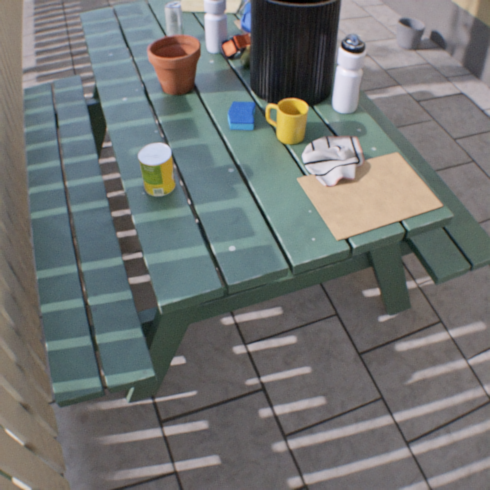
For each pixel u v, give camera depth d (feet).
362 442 4.946
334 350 5.662
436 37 10.315
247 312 6.003
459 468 4.698
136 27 5.846
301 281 4.835
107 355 4.076
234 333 5.822
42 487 3.647
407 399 5.241
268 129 4.453
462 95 9.059
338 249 3.569
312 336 5.786
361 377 5.434
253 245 3.597
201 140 4.358
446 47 10.112
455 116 8.589
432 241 4.849
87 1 12.034
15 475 3.236
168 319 4.289
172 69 4.520
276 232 3.679
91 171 5.534
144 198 3.907
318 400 5.272
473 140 8.151
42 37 10.767
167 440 4.993
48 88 6.710
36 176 5.504
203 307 4.571
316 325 5.880
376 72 9.483
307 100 4.622
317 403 5.250
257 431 5.057
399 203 3.843
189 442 4.979
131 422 5.110
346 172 3.977
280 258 3.521
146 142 4.353
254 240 3.627
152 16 6.043
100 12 6.208
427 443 4.905
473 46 9.287
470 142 8.112
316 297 6.129
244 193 3.932
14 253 5.345
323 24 4.047
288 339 5.766
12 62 8.290
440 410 5.135
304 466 4.802
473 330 5.772
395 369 5.485
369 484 4.650
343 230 3.665
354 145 4.306
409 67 9.666
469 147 8.023
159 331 4.381
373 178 4.024
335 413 5.169
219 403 5.268
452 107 8.774
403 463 4.773
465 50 9.562
